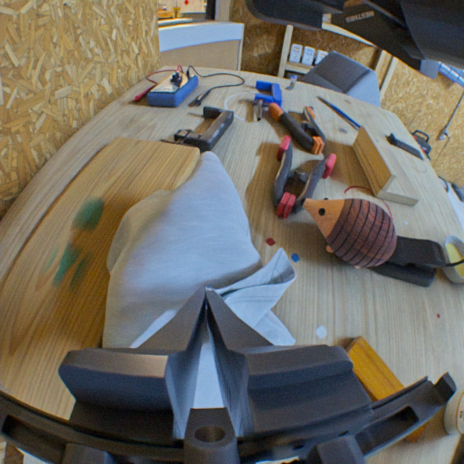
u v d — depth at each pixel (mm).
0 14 91
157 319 130
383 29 87
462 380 140
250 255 147
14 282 162
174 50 913
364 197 300
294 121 369
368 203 197
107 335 126
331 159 307
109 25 336
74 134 350
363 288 215
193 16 4968
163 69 581
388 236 182
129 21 390
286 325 190
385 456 109
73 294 168
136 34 441
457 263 203
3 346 122
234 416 60
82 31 275
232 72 580
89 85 365
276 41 1362
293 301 204
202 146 316
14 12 112
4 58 147
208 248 135
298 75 1529
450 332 181
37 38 188
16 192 262
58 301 162
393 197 296
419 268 221
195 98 445
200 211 132
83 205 228
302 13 53
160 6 4706
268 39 1362
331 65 923
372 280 221
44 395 111
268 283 162
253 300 150
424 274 216
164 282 129
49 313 154
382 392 141
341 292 212
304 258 233
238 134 364
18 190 266
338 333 187
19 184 266
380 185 289
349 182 316
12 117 213
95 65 357
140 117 386
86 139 339
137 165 272
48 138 307
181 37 870
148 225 138
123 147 295
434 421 119
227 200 145
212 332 93
